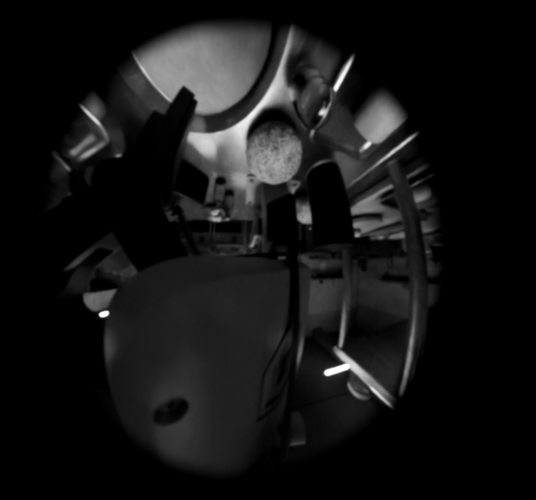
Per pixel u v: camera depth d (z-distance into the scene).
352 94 0.066
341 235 0.161
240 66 0.065
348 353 0.215
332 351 1.386
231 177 0.279
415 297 0.088
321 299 2.146
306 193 0.313
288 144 0.118
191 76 0.070
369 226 0.328
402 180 0.107
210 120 0.130
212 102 0.101
